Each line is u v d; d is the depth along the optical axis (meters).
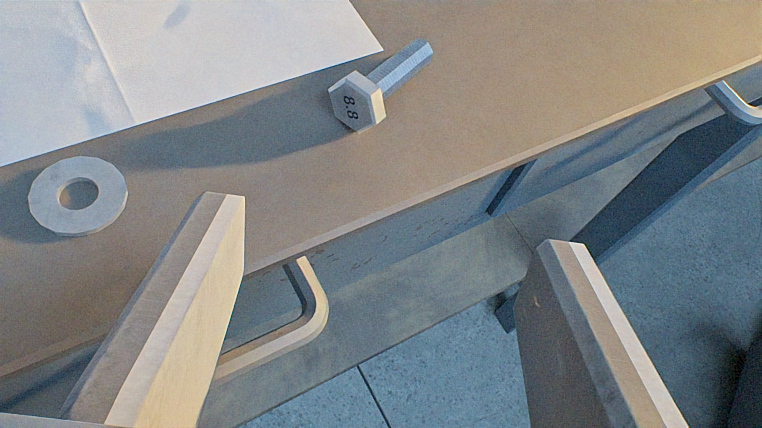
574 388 0.087
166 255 0.088
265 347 0.203
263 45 0.199
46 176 0.160
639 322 1.205
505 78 0.213
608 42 0.233
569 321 0.092
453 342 1.113
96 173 0.163
